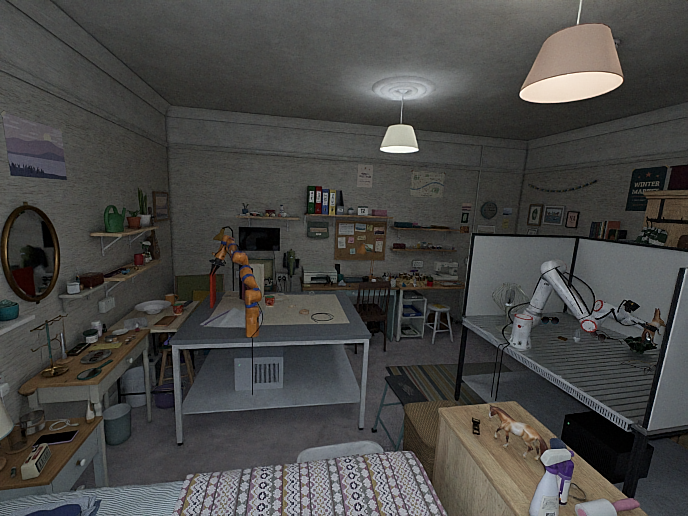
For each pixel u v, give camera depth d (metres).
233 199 3.899
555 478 0.932
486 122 3.618
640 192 3.115
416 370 3.367
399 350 3.822
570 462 0.993
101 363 1.842
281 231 4.083
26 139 1.643
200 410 2.245
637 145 3.147
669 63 2.040
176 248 3.872
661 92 2.517
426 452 1.615
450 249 4.511
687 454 2.045
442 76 2.407
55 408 1.881
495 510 1.079
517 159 4.556
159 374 2.964
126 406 2.303
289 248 4.143
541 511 0.936
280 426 2.445
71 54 1.987
